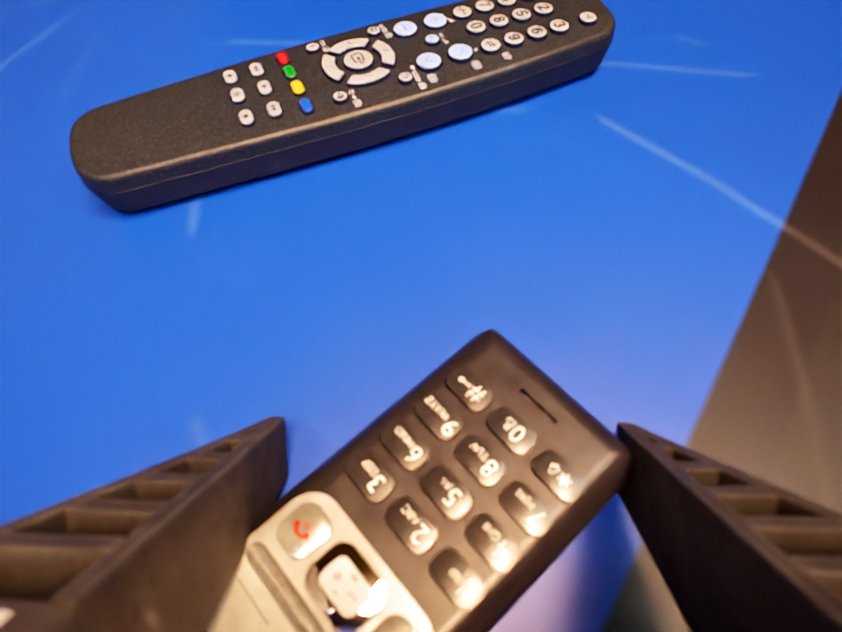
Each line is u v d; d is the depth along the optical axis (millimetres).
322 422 146
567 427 119
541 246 175
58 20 249
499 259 173
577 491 111
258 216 184
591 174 191
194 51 233
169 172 172
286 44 234
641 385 150
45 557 70
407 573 105
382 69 188
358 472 114
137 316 165
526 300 165
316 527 108
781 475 136
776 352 154
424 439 118
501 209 183
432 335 159
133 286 170
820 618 57
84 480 139
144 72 227
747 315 160
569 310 162
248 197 189
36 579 71
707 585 83
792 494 87
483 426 120
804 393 147
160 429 146
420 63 189
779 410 145
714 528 81
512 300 165
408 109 187
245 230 181
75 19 249
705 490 89
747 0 245
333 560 106
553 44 197
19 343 161
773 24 235
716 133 200
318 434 145
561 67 202
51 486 139
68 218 186
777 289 165
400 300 166
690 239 175
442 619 101
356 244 177
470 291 167
